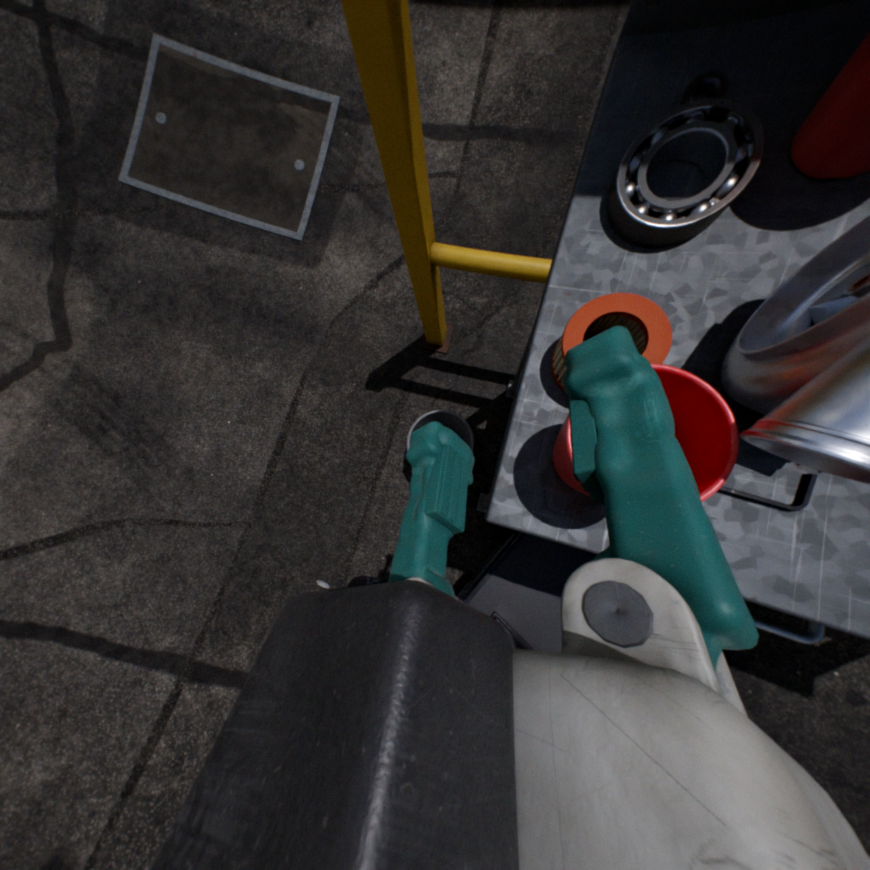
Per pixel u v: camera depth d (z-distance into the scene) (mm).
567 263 354
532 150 1345
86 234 1519
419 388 1265
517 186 1333
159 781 1166
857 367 183
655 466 62
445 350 1267
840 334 220
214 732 1166
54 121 1594
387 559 1182
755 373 259
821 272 272
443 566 98
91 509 1341
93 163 1558
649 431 67
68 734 1224
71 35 1631
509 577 890
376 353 1306
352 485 1237
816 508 297
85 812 1183
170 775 1164
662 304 336
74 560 1316
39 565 1327
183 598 1249
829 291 272
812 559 292
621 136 366
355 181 1426
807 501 294
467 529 1164
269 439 1307
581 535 312
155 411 1378
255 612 1208
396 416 1257
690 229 328
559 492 320
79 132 1580
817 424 183
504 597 884
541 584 878
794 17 359
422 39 1465
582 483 74
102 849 1159
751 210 339
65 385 1431
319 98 1486
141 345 1427
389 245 1369
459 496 111
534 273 814
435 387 1258
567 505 318
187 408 1366
